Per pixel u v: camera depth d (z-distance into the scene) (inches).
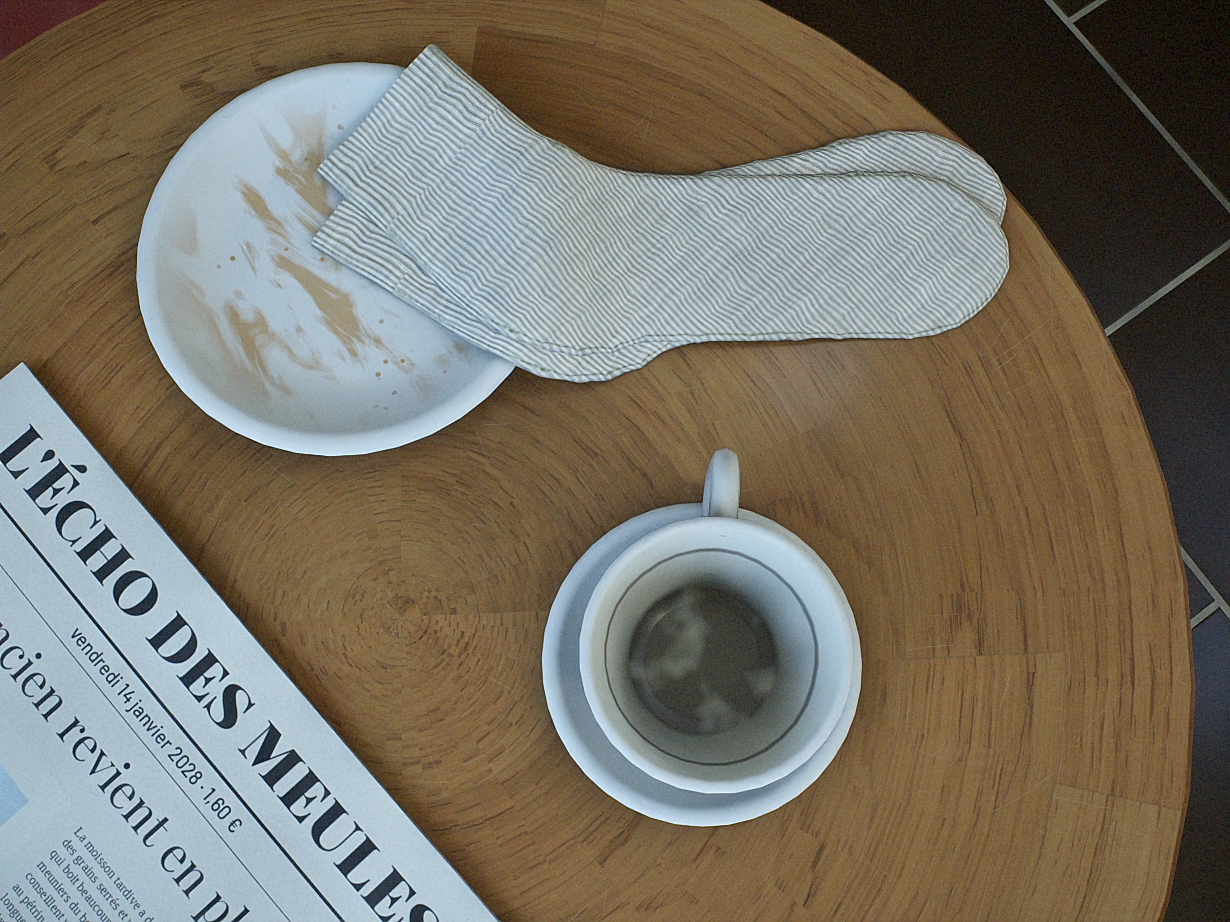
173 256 17.43
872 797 16.22
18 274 17.89
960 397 17.50
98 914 15.66
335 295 17.62
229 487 17.16
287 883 15.74
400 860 15.83
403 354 17.42
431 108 17.73
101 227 18.07
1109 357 17.65
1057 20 51.65
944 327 17.63
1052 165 50.07
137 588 16.62
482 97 17.66
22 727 16.19
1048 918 15.87
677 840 16.09
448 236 17.46
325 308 17.57
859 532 17.05
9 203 18.16
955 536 17.04
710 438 17.35
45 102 18.55
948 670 16.61
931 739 16.40
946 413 17.45
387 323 17.52
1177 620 16.77
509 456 17.28
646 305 17.46
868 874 15.99
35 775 16.05
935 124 18.50
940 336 17.71
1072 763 16.33
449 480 17.20
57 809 15.95
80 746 16.14
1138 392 47.82
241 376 17.15
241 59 18.72
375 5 18.94
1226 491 46.92
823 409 17.45
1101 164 50.09
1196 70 51.13
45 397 17.24
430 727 16.41
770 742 14.57
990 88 50.87
